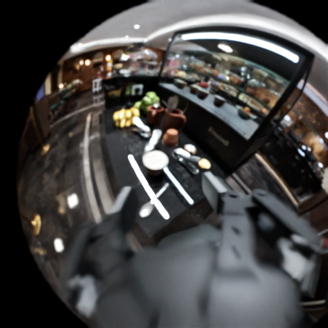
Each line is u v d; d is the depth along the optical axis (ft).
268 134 2.209
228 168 1.651
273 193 5.762
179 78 2.240
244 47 0.716
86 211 1.847
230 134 1.333
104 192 2.446
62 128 2.222
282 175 7.225
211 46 1.136
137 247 2.098
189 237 1.930
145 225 0.793
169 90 1.666
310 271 1.150
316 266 1.356
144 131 1.381
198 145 1.709
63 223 1.122
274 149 6.956
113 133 1.195
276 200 0.179
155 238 2.439
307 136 5.854
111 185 2.671
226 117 1.457
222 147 1.516
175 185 1.136
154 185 1.041
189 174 1.293
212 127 1.474
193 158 1.220
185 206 1.043
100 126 3.706
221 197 0.232
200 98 1.651
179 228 2.856
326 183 4.403
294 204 6.394
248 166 6.216
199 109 1.467
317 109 3.842
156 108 1.535
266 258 3.073
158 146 1.372
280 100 0.697
